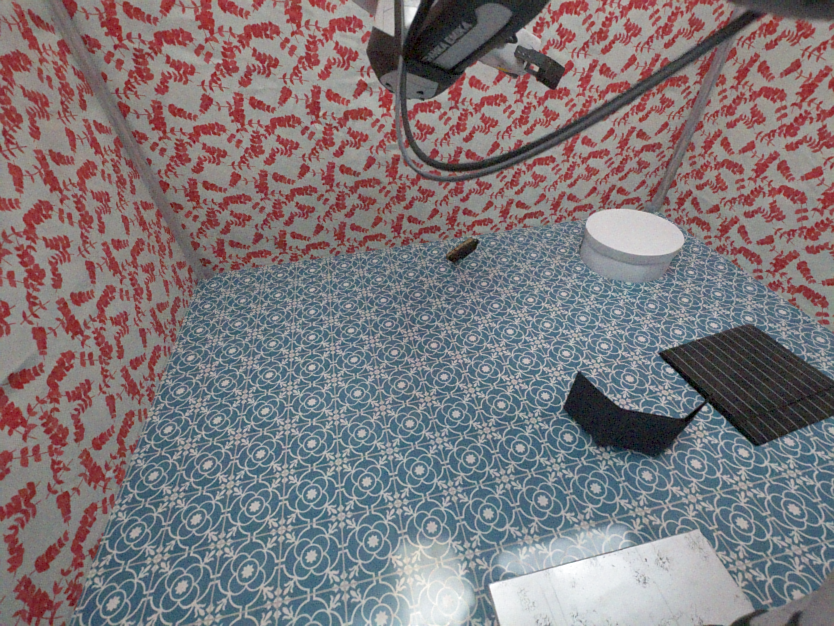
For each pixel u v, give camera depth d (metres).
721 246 0.964
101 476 0.554
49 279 0.521
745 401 0.640
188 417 0.677
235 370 0.753
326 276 0.972
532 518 0.531
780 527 0.510
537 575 0.467
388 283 0.940
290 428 0.652
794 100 0.759
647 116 0.950
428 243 1.067
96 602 0.480
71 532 0.489
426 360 0.751
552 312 0.838
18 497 0.429
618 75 0.869
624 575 0.464
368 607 0.465
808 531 0.505
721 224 0.954
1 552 0.401
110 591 0.488
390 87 0.414
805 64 0.732
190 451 0.628
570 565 0.474
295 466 0.601
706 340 0.745
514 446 0.611
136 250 0.735
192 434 0.651
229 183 0.856
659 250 0.852
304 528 0.534
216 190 0.861
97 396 0.572
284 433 0.645
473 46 0.313
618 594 0.450
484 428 0.636
